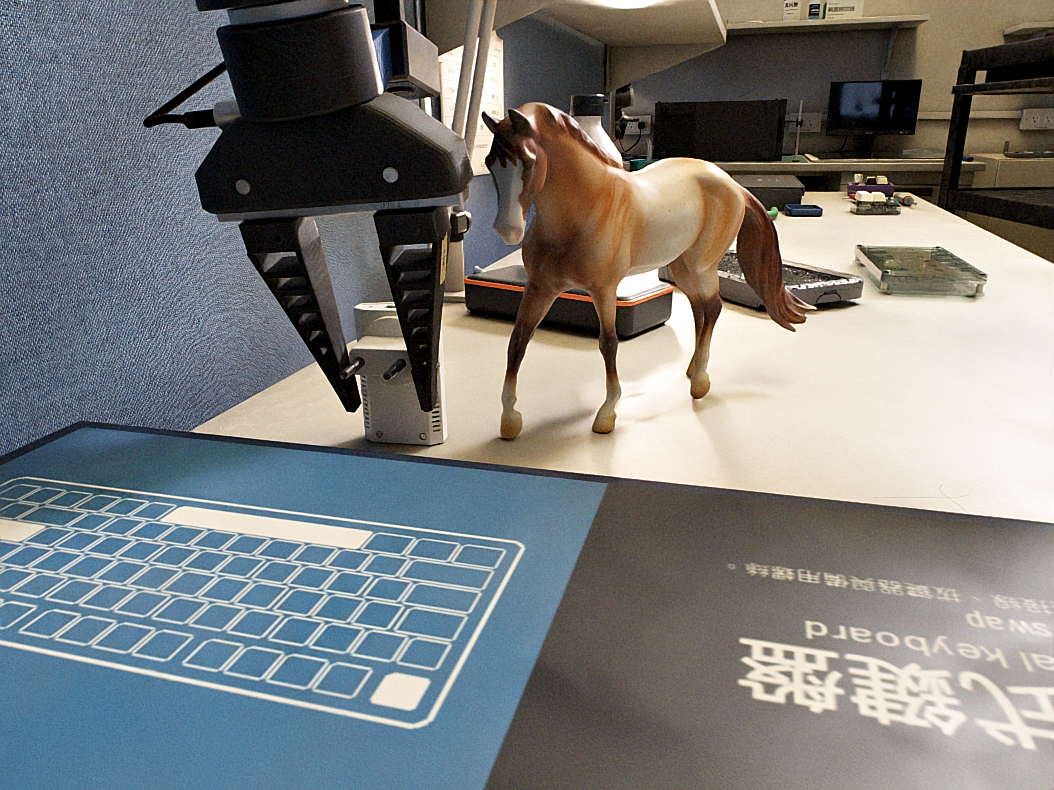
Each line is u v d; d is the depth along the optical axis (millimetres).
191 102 423
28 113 329
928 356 501
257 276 493
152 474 239
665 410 416
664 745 132
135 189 390
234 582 181
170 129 410
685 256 402
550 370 485
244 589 179
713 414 409
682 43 1486
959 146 2321
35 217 336
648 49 1522
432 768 128
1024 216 1946
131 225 389
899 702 141
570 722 138
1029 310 614
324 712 141
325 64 260
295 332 540
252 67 259
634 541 196
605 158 347
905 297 664
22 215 330
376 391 370
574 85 1293
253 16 255
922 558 187
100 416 379
